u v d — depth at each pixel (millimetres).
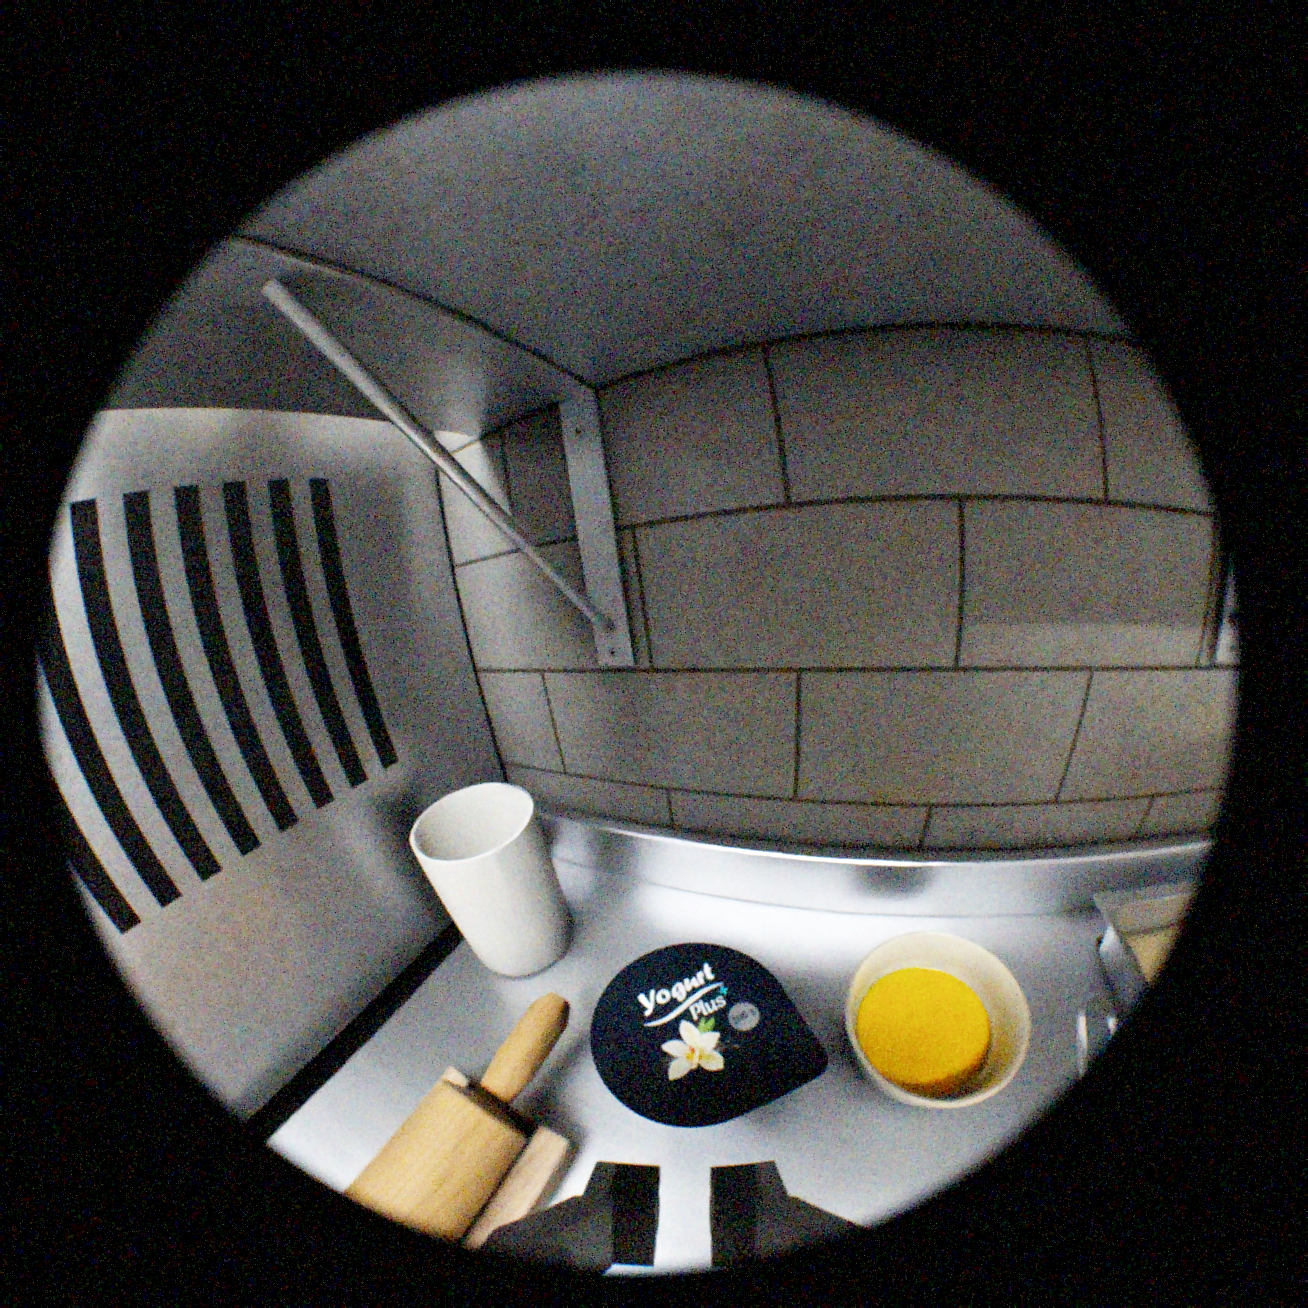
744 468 201
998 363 119
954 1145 73
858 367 155
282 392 114
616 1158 111
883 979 172
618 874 335
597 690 294
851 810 240
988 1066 95
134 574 99
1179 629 104
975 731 188
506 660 325
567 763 335
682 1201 86
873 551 187
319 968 175
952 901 206
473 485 146
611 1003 165
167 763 116
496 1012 203
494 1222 66
